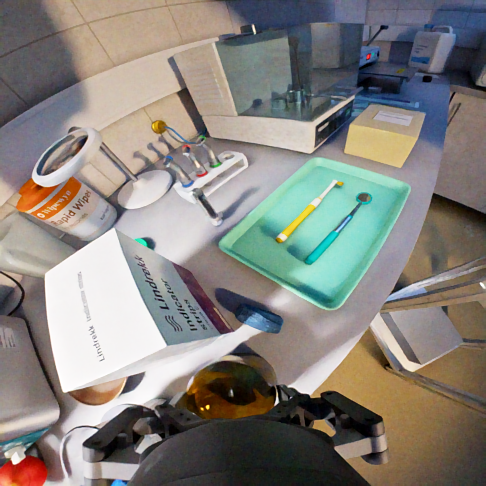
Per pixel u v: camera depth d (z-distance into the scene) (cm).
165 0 21.4
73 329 10.2
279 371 17.8
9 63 15.5
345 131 39.2
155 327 9.3
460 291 26.6
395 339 67.2
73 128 21.4
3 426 10.3
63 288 12.4
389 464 42.3
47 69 19.9
